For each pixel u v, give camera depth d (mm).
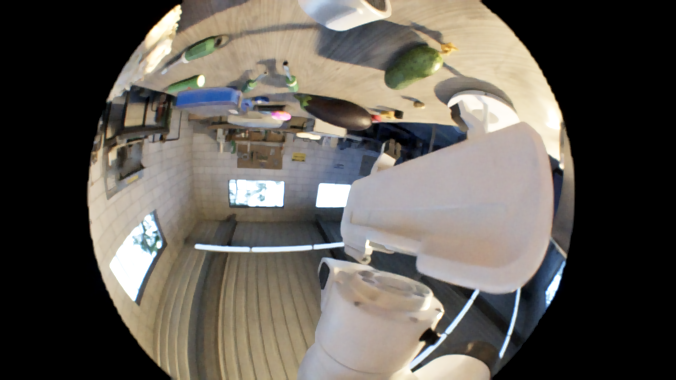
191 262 1962
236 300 1716
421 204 79
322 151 4006
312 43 159
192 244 2394
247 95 471
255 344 1137
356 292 82
